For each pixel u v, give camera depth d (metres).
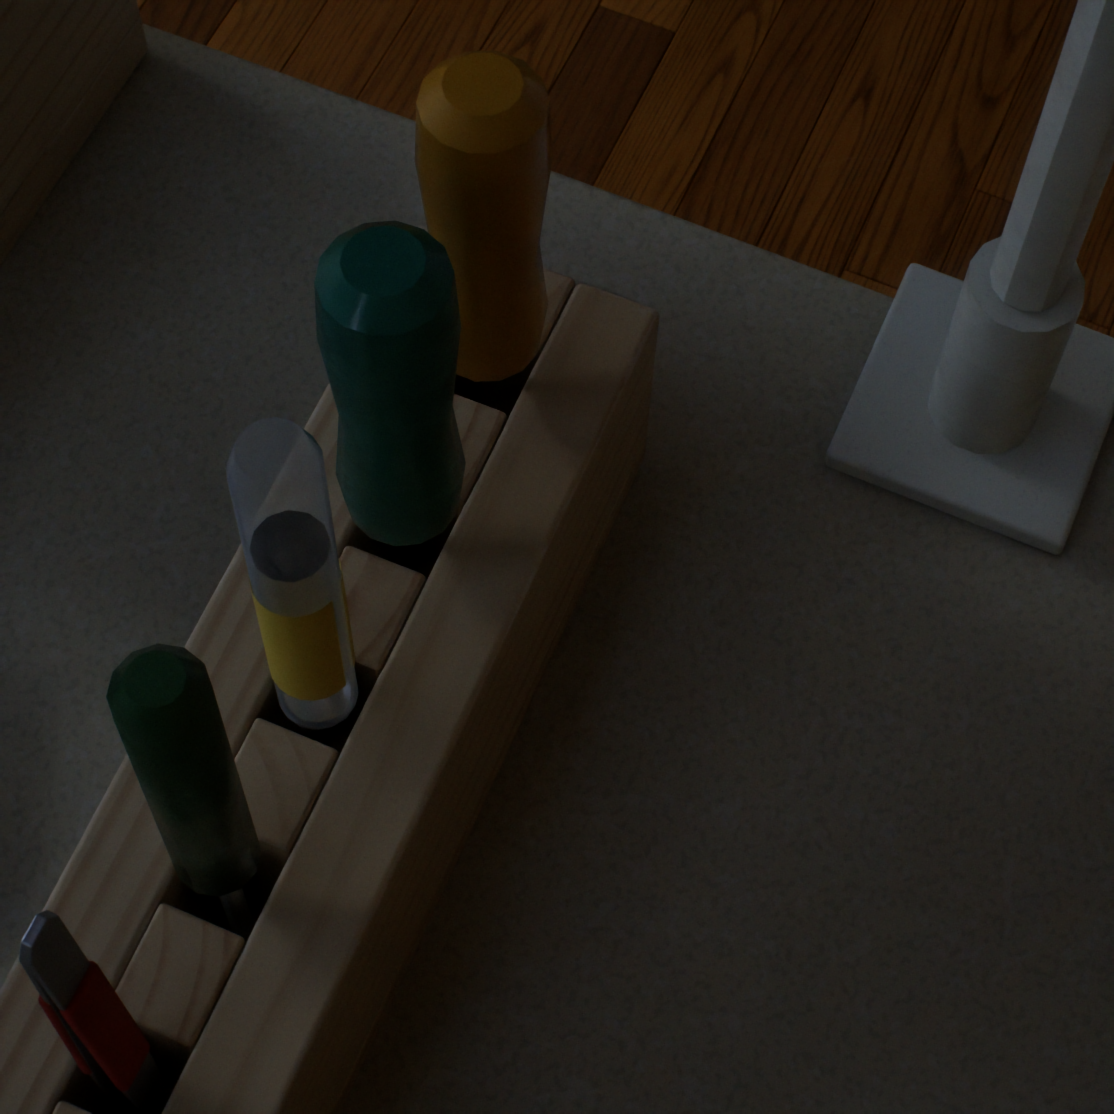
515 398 0.408
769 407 0.444
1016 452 0.434
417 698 0.356
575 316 0.391
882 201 1.432
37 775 0.403
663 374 0.447
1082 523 0.434
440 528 0.358
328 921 0.338
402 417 0.322
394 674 0.358
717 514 0.432
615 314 0.391
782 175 1.439
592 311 0.391
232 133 0.472
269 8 1.493
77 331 0.448
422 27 1.489
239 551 0.368
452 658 0.359
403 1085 0.379
